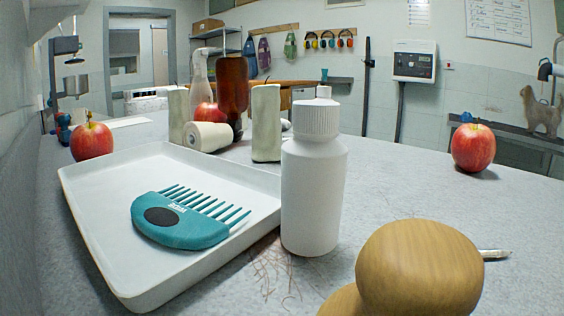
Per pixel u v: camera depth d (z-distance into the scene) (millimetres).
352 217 222
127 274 142
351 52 2274
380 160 375
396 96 2103
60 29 1137
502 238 157
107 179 299
